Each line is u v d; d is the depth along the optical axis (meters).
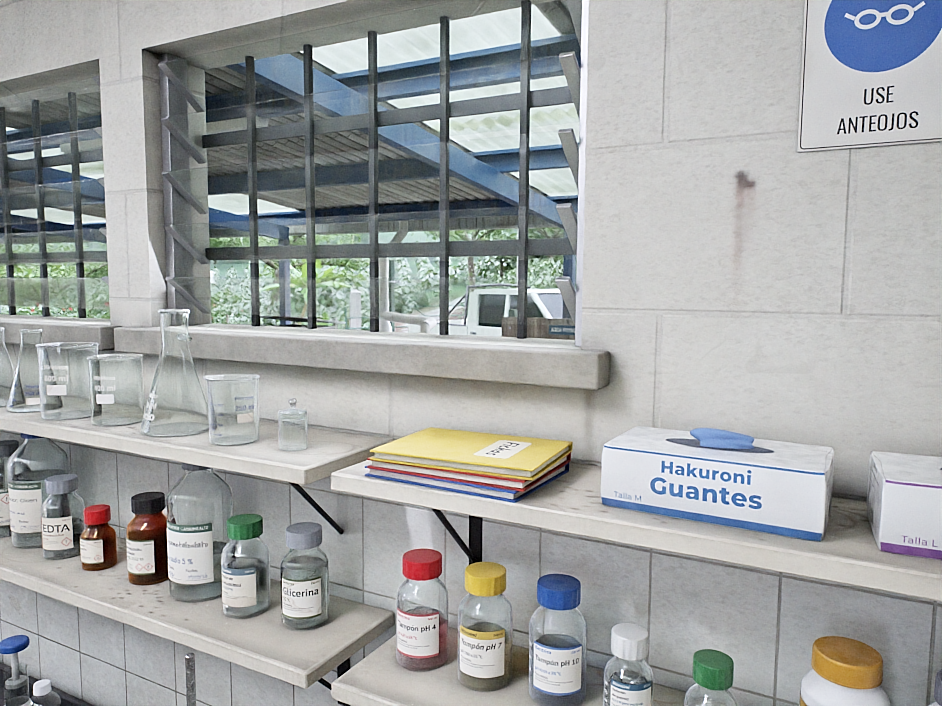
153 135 1.289
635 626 0.821
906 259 0.732
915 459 0.684
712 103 0.810
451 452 0.823
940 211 0.715
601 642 0.923
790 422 0.798
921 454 0.740
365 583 1.104
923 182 0.720
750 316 0.809
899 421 0.747
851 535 0.659
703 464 0.686
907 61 0.716
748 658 0.835
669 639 0.879
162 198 1.312
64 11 1.352
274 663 0.933
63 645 1.516
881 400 0.753
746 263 0.807
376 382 1.070
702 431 0.737
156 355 1.305
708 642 0.856
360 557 1.105
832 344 0.771
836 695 0.682
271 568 1.200
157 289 1.313
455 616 1.029
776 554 0.626
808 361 0.784
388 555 1.078
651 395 0.871
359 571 1.108
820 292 0.773
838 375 0.771
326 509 1.130
